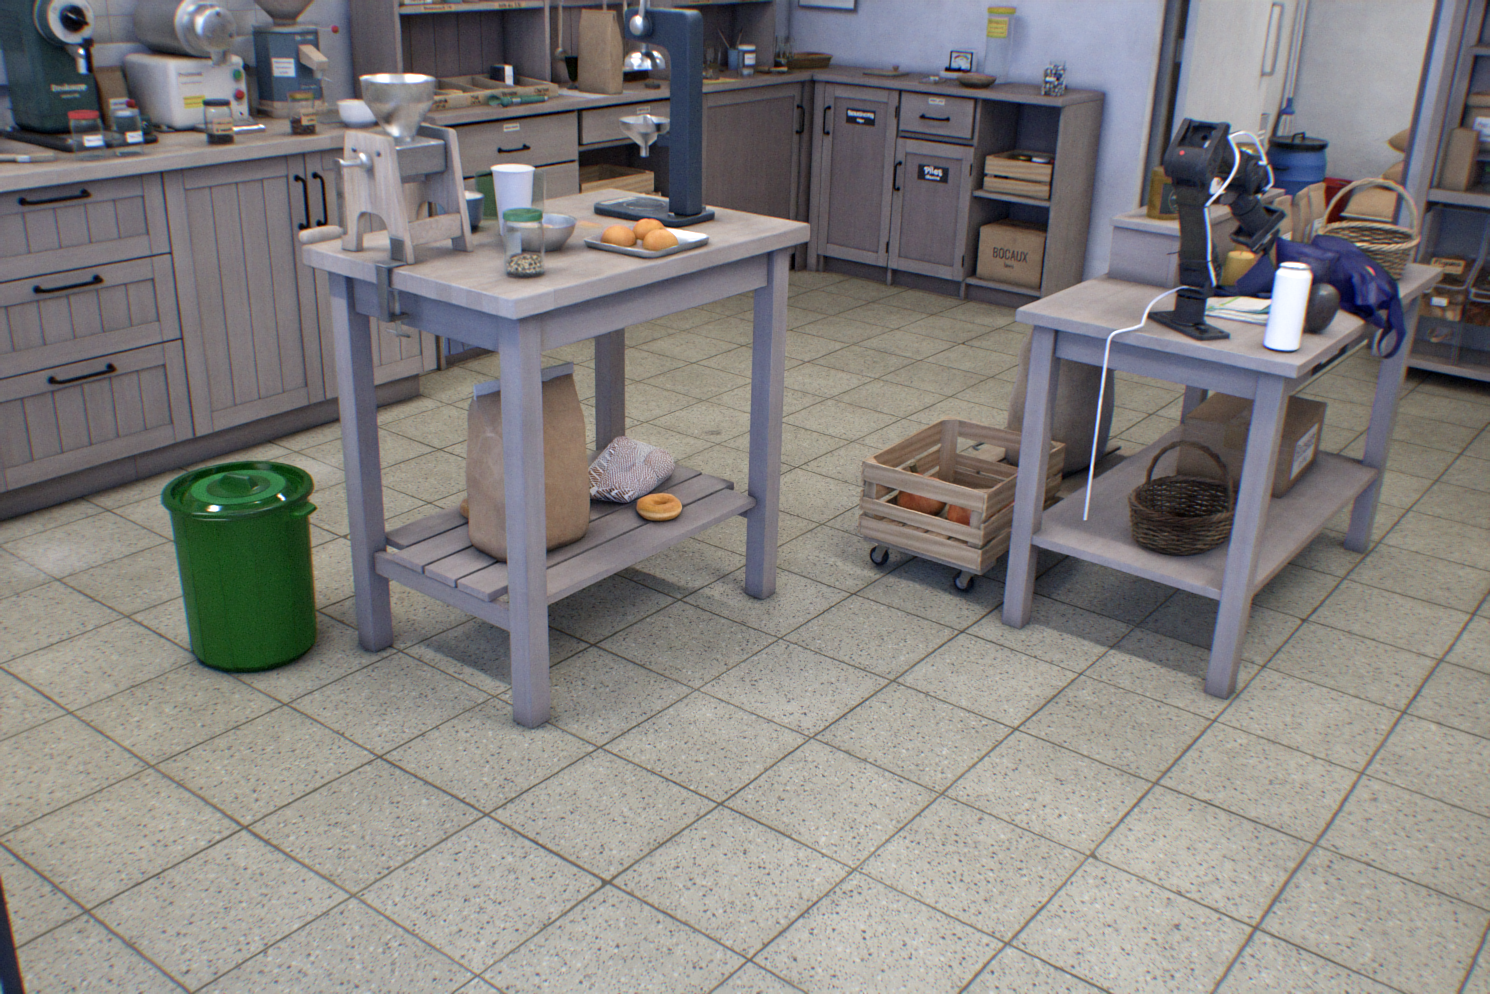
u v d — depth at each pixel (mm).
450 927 2315
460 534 3116
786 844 2542
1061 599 3481
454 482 4082
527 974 2218
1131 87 5808
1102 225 6054
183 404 4014
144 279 3825
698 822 2597
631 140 5508
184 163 3798
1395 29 7398
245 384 4165
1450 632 3370
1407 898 2445
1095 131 5883
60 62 3840
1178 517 3105
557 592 2869
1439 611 3472
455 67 5197
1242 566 2941
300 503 2986
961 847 2547
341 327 2881
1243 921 2378
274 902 2361
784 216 6407
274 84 4403
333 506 3900
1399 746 2897
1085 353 3039
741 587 3498
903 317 5864
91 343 3753
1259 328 2961
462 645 3191
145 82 4131
